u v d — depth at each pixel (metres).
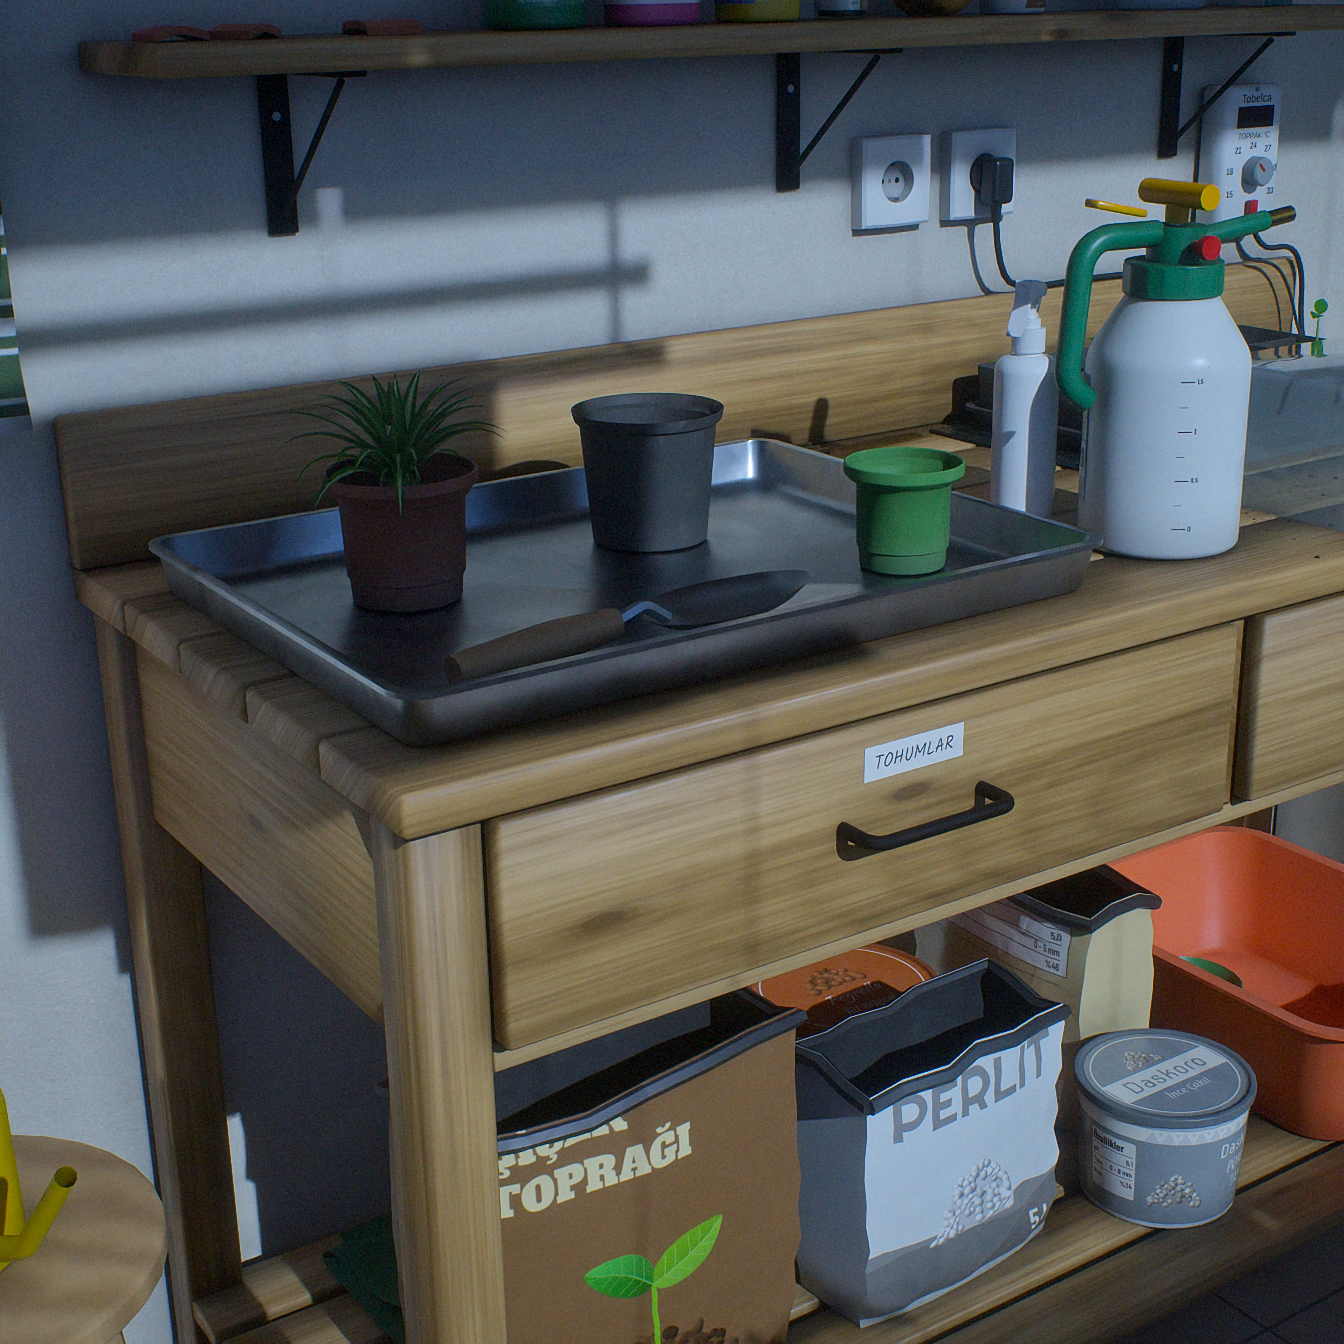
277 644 1.307
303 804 1.301
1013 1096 1.694
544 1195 1.437
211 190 1.546
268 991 1.764
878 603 1.333
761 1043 1.524
